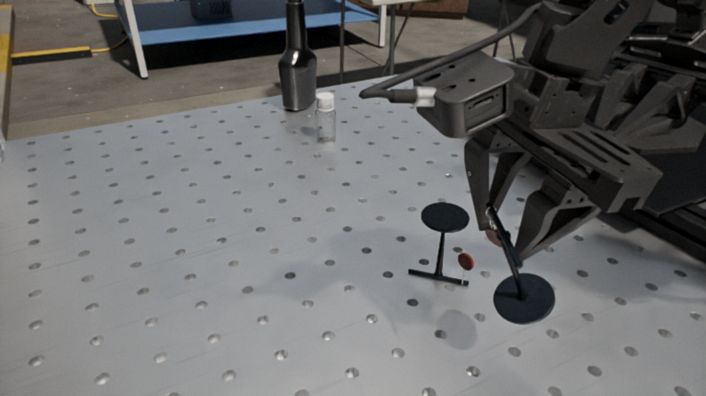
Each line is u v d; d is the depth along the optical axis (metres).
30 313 0.527
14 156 0.807
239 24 3.841
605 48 0.298
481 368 0.474
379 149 0.846
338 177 0.766
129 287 0.560
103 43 4.154
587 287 0.570
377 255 0.611
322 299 0.547
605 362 0.483
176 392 0.450
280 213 0.684
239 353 0.485
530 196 0.342
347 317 0.526
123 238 0.634
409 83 1.113
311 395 0.448
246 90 3.337
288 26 0.903
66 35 4.320
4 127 2.697
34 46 4.042
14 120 2.883
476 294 0.557
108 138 0.866
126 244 0.634
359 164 0.802
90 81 3.423
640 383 0.464
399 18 5.025
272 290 0.558
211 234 0.642
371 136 0.887
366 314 0.530
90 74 3.537
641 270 0.596
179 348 0.490
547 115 0.324
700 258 0.614
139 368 0.470
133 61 3.790
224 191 0.729
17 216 0.671
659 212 0.614
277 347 0.492
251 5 4.378
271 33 4.504
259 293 0.554
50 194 0.716
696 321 0.530
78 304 0.538
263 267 0.590
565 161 0.331
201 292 0.554
